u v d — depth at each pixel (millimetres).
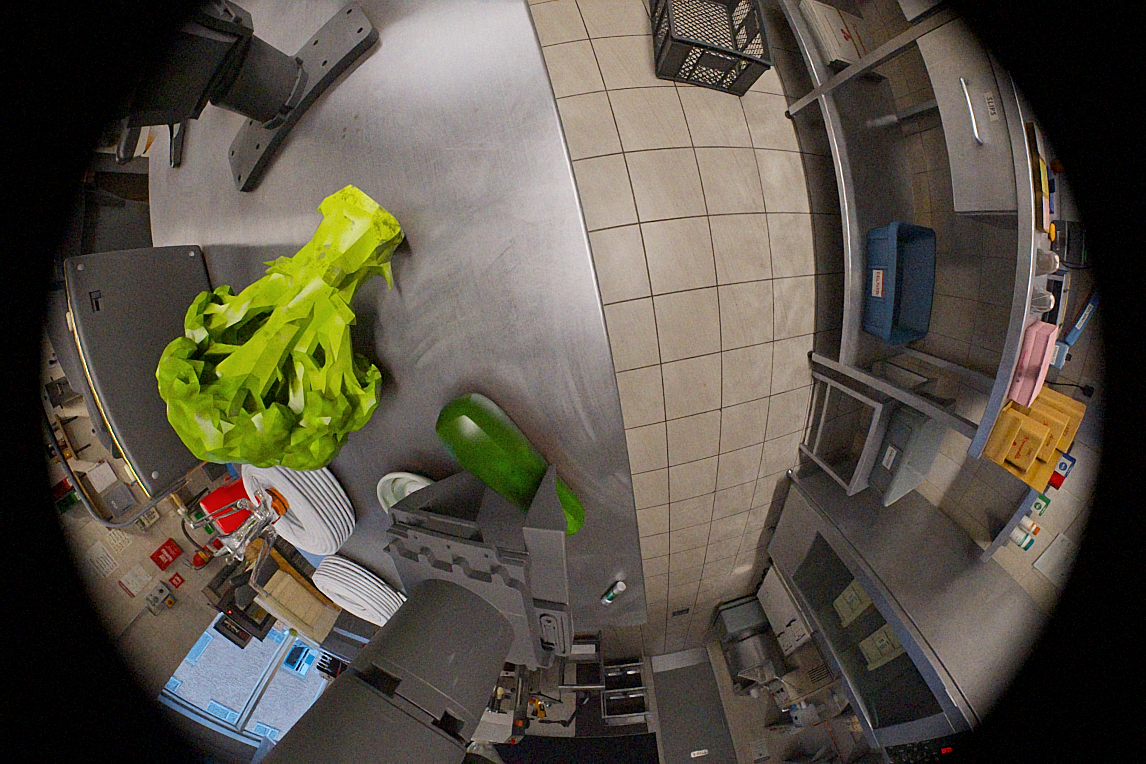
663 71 627
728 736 1400
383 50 89
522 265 158
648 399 1180
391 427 205
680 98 699
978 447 261
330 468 230
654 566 1695
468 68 104
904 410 643
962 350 507
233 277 147
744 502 1451
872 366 1093
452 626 75
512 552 104
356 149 121
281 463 88
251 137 90
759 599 1798
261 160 104
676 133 763
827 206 809
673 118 737
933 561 441
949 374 590
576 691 1699
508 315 170
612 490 225
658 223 907
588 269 159
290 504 183
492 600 94
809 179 774
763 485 1400
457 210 144
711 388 1157
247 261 143
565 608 110
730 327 1050
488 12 84
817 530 972
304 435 93
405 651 58
